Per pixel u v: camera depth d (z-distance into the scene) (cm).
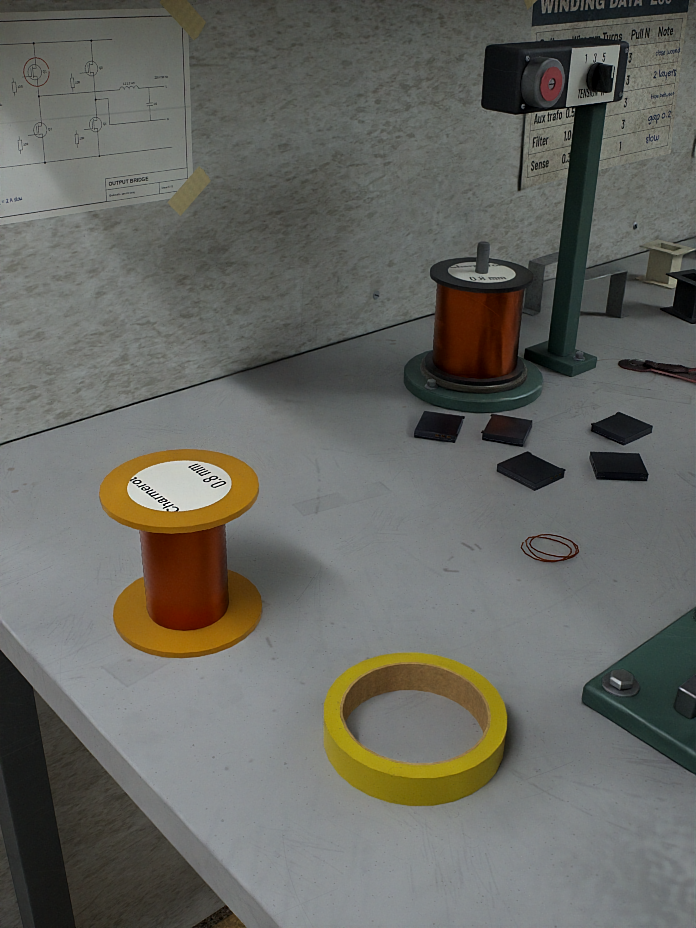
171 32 78.6
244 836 47.6
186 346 91.2
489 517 73.8
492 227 113.0
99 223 80.9
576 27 109.8
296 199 93.2
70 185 77.8
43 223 77.7
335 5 88.0
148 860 116.1
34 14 71.1
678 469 80.9
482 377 90.6
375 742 53.3
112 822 109.7
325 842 47.4
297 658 59.3
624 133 122.5
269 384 93.9
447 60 99.1
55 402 84.3
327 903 44.4
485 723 53.4
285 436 84.6
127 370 87.9
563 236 93.7
